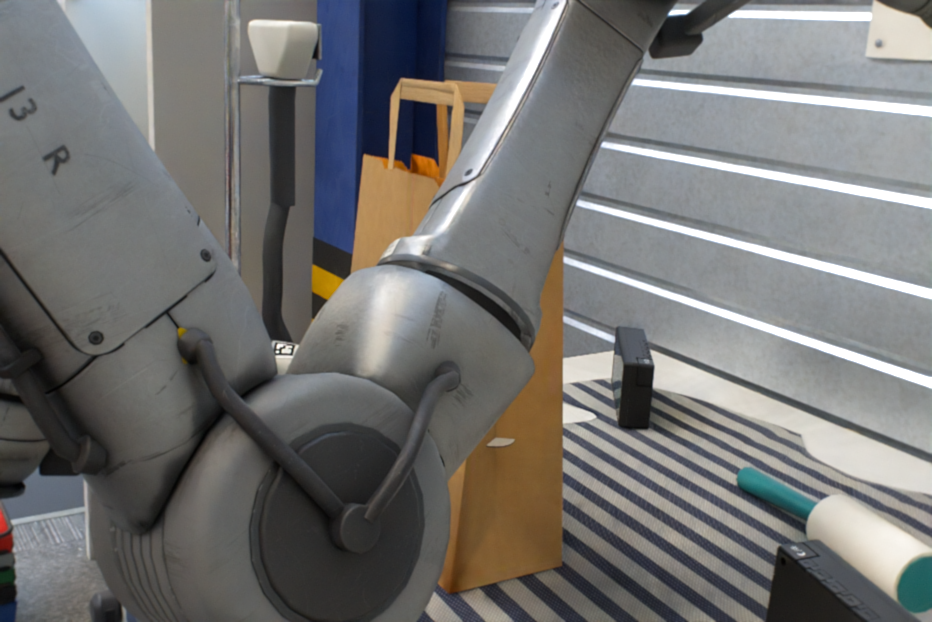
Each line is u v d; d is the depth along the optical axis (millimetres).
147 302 322
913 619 600
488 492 748
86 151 313
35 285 305
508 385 416
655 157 1322
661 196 1319
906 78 1014
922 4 555
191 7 1731
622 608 728
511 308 413
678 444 1032
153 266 324
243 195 1858
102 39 2265
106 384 317
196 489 319
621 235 1391
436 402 372
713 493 923
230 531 317
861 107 1061
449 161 723
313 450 335
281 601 326
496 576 751
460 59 1692
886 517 893
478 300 410
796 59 1123
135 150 326
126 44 2294
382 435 355
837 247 1101
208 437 331
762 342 1200
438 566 368
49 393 322
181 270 330
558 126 459
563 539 824
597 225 1431
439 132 830
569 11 477
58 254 306
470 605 721
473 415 402
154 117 1743
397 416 361
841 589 629
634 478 946
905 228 1030
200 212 1824
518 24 1542
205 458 323
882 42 1025
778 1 1139
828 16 1085
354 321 392
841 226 1094
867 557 745
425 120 1774
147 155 331
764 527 863
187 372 328
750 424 1095
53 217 306
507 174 441
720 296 1249
